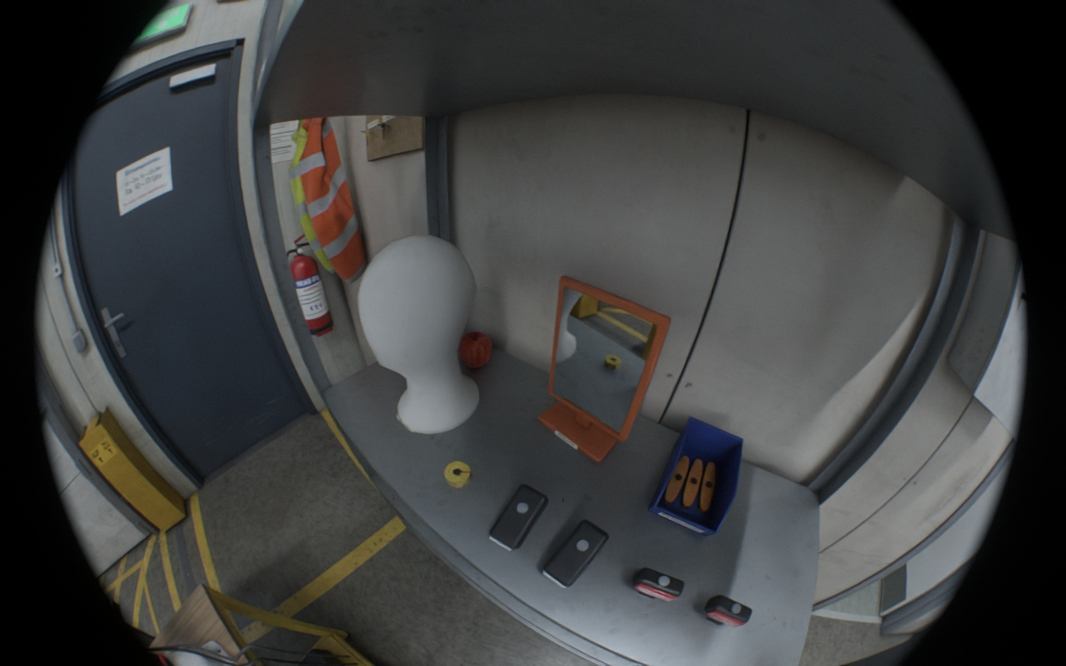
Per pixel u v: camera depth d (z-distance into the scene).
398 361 0.377
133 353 0.434
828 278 0.255
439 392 0.466
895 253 0.164
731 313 0.373
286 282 0.398
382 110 0.372
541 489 0.395
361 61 0.166
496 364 0.652
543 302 0.590
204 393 0.825
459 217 0.628
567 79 0.272
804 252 0.267
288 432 1.271
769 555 0.257
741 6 0.057
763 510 0.327
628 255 0.440
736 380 0.405
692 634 0.191
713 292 0.385
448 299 0.369
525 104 0.410
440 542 0.589
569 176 0.436
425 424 0.466
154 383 0.554
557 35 0.157
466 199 0.591
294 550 0.745
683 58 0.155
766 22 0.059
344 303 1.405
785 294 0.308
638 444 0.470
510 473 0.417
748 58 0.112
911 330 0.169
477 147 0.511
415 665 0.494
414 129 0.564
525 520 0.311
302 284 1.040
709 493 0.361
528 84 0.302
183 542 0.457
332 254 0.864
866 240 0.194
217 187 0.638
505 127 0.455
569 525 0.346
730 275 0.352
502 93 0.347
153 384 0.549
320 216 0.769
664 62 0.174
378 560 0.825
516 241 0.563
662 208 0.374
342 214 0.826
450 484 0.387
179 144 0.374
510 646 0.608
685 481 0.392
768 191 0.268
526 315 0.635
